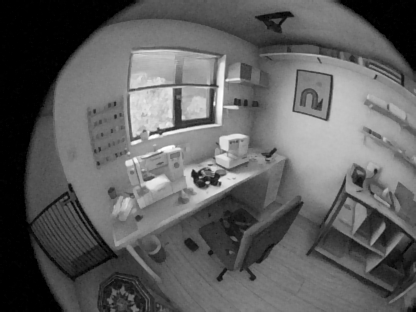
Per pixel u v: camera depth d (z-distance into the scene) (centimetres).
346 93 85.9
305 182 167.7
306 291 96.5
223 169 129.4
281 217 63.7
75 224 115.6
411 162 43.8
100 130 59.3
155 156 74.4
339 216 109.3
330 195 147.6
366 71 47.8
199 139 137.6
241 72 106.6
